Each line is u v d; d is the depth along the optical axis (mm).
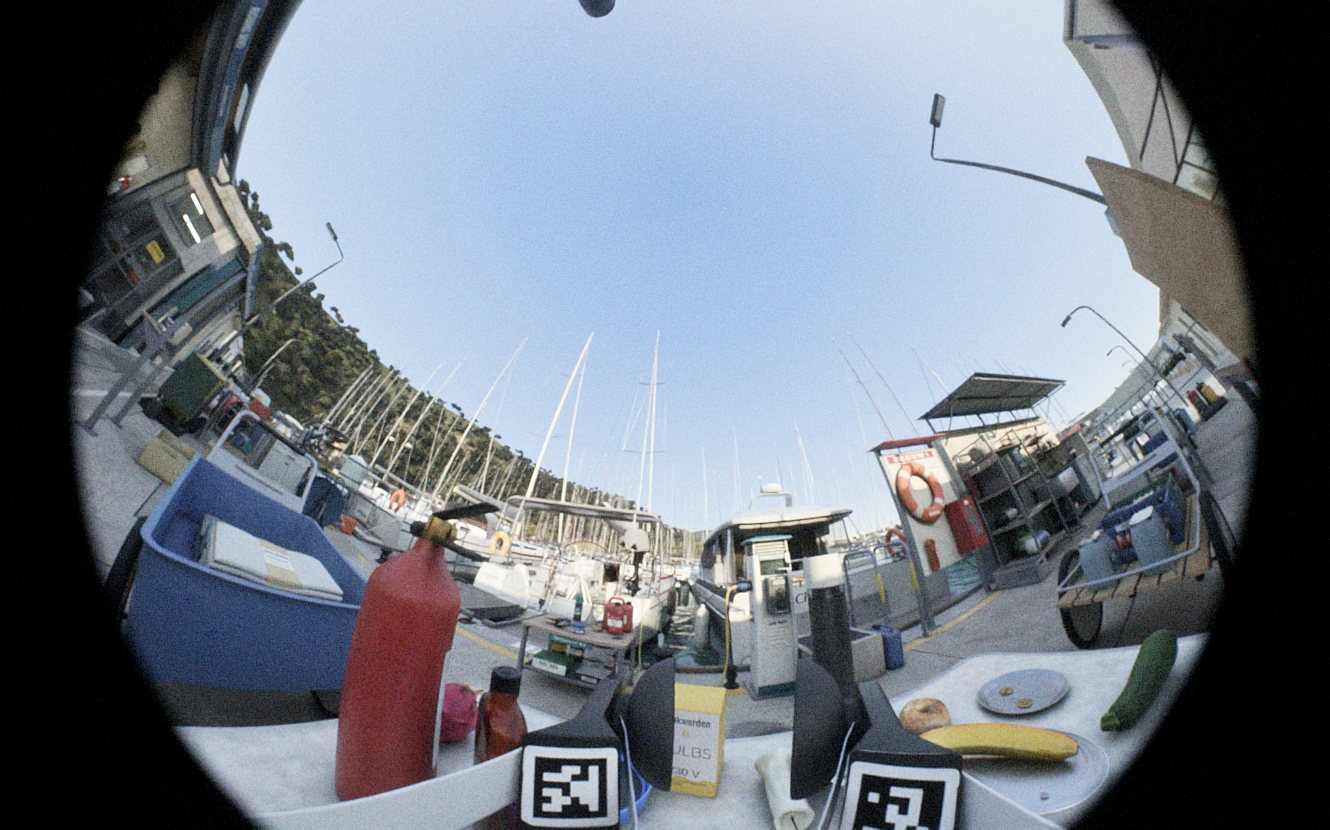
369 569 1126
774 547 1466
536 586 3430
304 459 1441
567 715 554
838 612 815
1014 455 1339
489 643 1058
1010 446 1234
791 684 784
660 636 1714
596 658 1062
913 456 1956
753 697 763
